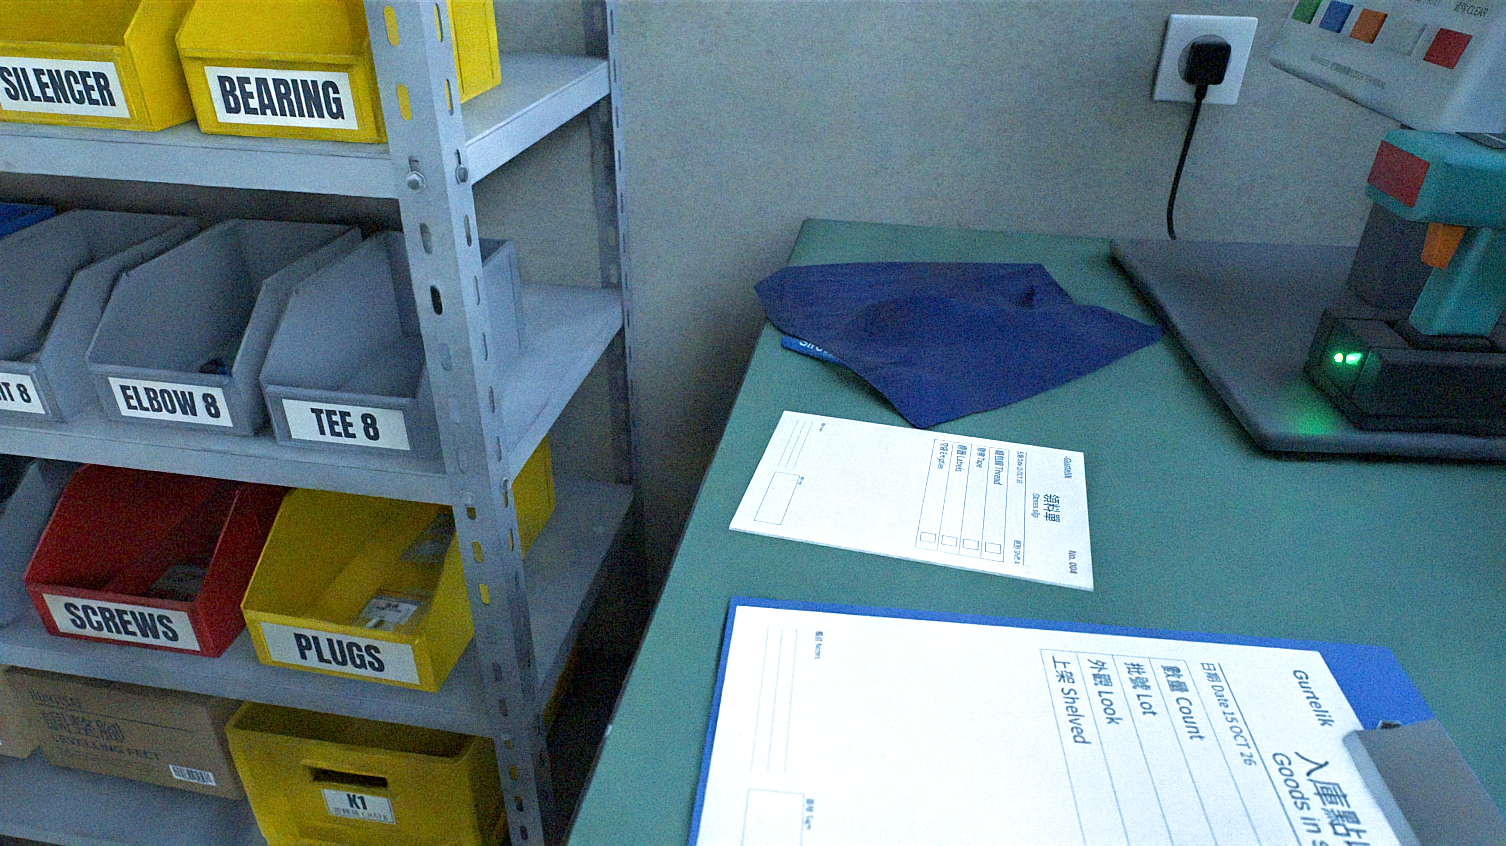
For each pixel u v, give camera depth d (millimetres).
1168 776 414
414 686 1015
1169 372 762
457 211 716
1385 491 618
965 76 1029
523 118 829
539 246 1216
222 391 863
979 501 598
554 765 1351
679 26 1053
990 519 582
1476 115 629
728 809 396
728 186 1134
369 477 853
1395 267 801
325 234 1035
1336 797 406
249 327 866
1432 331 635
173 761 1274
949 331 804
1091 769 417
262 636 1021
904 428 675
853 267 949
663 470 1358
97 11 845
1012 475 625
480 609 907
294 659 1030
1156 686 460
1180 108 1008
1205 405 715
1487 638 500
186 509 1274
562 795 1308
